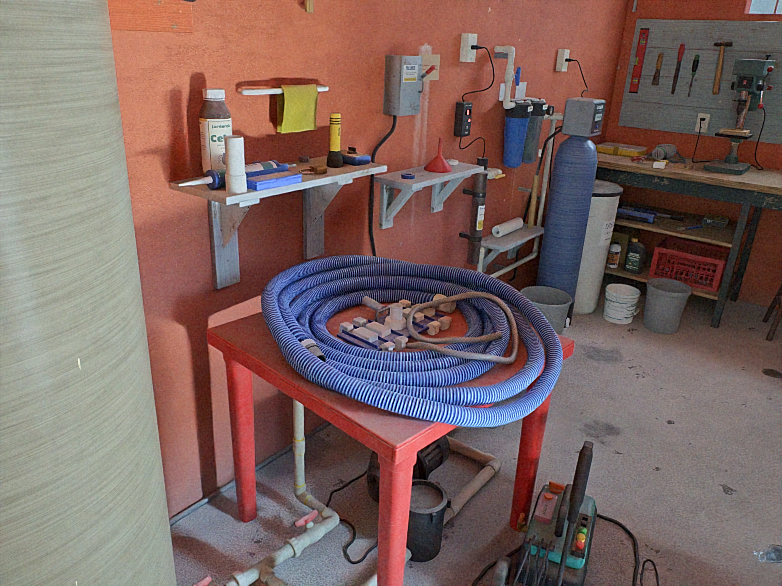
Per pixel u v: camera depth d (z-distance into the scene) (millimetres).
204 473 2146
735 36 3756
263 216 2047
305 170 1912
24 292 790
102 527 991
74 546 950
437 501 1944
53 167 788
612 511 2220
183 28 1625
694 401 2942
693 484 2377
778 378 3186
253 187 1678
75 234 840
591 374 3142
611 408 2853
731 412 2865
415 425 1423
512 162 3132
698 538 2115
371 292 2043
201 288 1923
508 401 2872
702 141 4044
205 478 2156
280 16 1887
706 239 3636
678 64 3964
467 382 1612
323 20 2027
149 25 1551
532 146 3252
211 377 2054
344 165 2056
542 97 3449
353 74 2206
